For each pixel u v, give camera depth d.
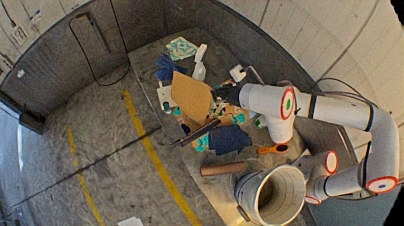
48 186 1.128
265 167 0.619
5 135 1.285
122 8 1.316
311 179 0.426
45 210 0.906
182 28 1.432
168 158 1.487
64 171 1.295
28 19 0.520
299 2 0.345
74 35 1.097
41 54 0.961
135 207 1.219
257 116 0.741
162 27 1.917
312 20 0.344
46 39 0.896
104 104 1.760
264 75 0.789
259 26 0.624
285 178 0.442
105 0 1.092
